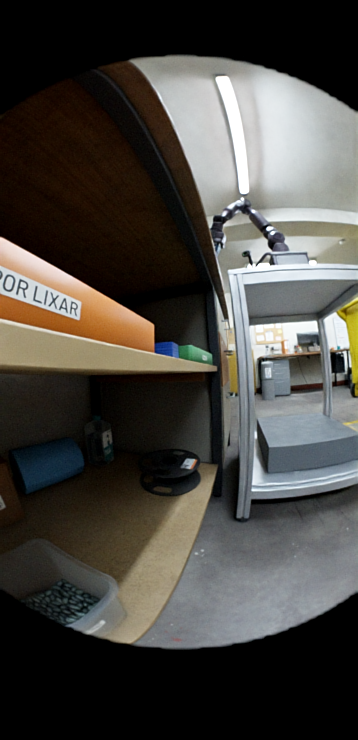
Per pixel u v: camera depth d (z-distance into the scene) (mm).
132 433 746
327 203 1225
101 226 357
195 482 470
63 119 76
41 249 382
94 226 352
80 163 179
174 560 190
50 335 64
